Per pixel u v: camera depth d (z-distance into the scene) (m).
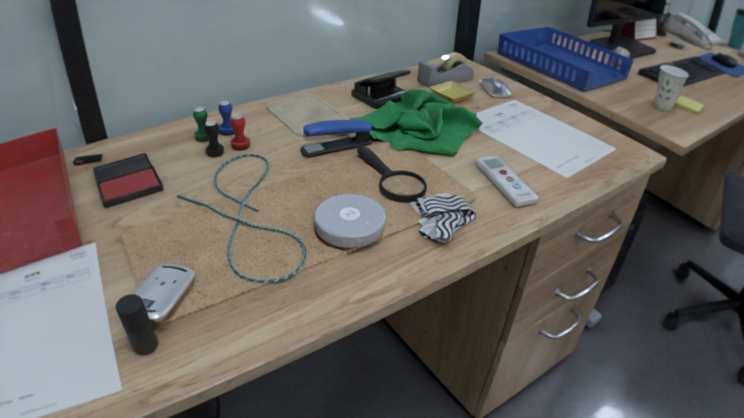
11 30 0.825
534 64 1.410
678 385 1.347
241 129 0.957
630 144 1.062
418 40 1.427
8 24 0.816
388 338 1.509
